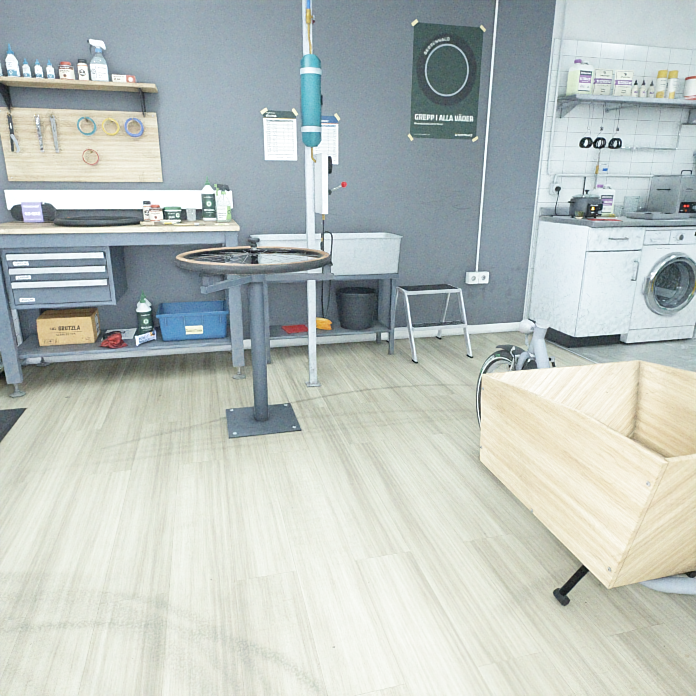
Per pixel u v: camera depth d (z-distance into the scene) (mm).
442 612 1489
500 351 2149
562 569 1658
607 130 4064
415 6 3477
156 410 2799
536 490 1466
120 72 3171
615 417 1868
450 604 1517
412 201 3847
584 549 1287
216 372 3366
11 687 1260
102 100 3189
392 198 3804
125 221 2953
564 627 1441
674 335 4072
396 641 1393
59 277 2881
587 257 3643
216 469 2225
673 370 1720
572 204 3871
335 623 1449
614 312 3831
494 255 4135
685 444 1696
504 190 4001
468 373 3376
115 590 1562
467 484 2125
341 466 2255
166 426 2616
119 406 2846
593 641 1397
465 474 2199
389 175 3751
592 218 3868
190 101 3308
